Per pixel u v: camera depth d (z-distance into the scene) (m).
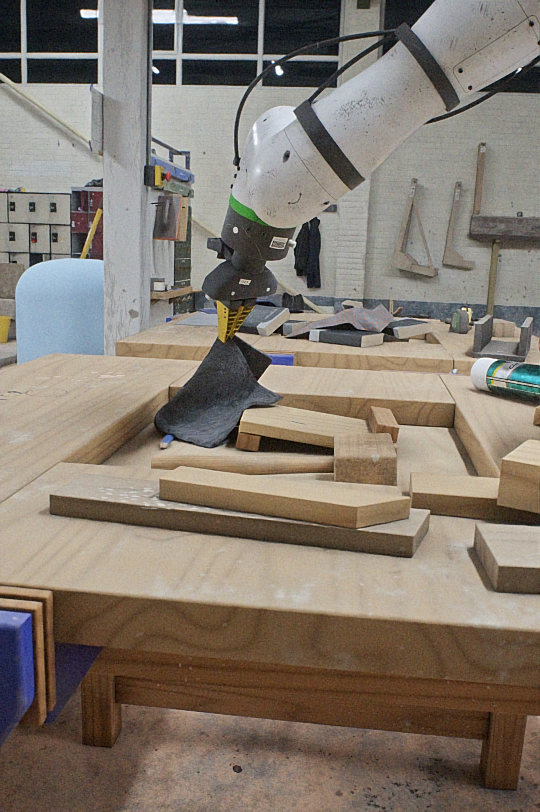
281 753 1.672
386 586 0.576
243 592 0.556
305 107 0.867
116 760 1.625
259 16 10.219
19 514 0.694
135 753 1.651
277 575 0.588
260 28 10.238
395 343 2.107
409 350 1.969
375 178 10.384
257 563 0.609
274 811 1.495
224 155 10.543
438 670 0.532
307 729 1.760
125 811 1.477
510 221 10.099
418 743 1.724
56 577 0.568
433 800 1.542
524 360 1.836
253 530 0.656
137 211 2.907
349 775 1.609
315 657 0.540
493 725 1.549
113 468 0.846
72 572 0.577
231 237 1.058
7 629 0.504
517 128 10.049
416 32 0.816
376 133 0.844
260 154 0.889
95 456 0.987
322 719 1.613
